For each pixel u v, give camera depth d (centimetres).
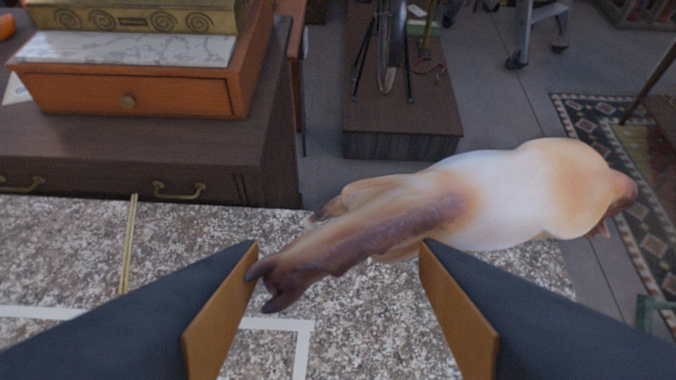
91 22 77.2
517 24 235.9
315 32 275.3
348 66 214.1
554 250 66.6
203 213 70.5
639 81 243.8
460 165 18.5
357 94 198.4
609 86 239.8
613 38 276.8
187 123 81.2
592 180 17.8
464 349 9.9
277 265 13.5
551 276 63.4
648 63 257.1
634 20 285.6
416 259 65.1
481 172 17.9
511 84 239.4
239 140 78.2
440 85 204.2
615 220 174.9
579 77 245.3
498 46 267.1
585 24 289.0
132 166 75.7
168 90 76.3
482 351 8.6
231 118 81.8
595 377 6.3
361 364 54.5
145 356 7.3
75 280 61.9
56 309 58.8
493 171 17.8
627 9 274.3
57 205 71.2
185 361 8.2
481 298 9.7
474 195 17.3
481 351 8.7
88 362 6.9
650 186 187.6
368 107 191.9
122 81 75.1
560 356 7.0
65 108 80.9
